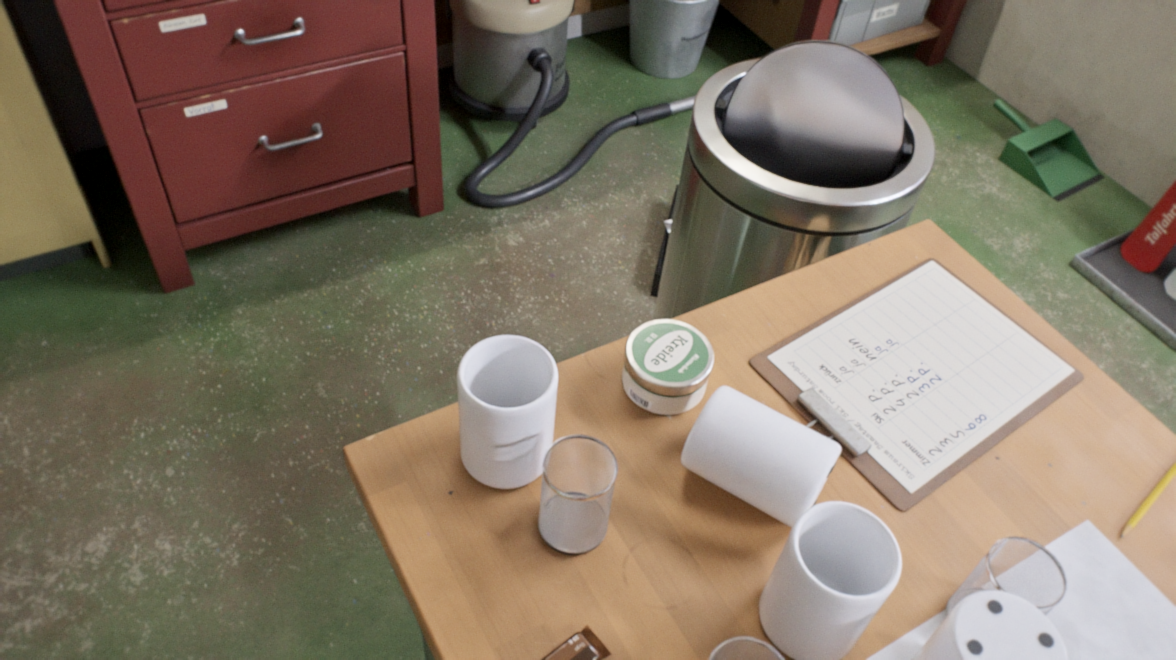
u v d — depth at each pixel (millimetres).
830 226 1262
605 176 2425
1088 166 2648
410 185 2172
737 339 1051
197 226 1947
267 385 1879
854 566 807
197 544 1634
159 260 1949
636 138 2548
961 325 1093
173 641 1517
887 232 1315
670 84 2741
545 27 2294
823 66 1302
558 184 2358
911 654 817
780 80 1325
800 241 1286
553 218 2296
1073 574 885
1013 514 926
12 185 1795
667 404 955
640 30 2667
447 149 2441
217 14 1664
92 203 2186
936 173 2564
